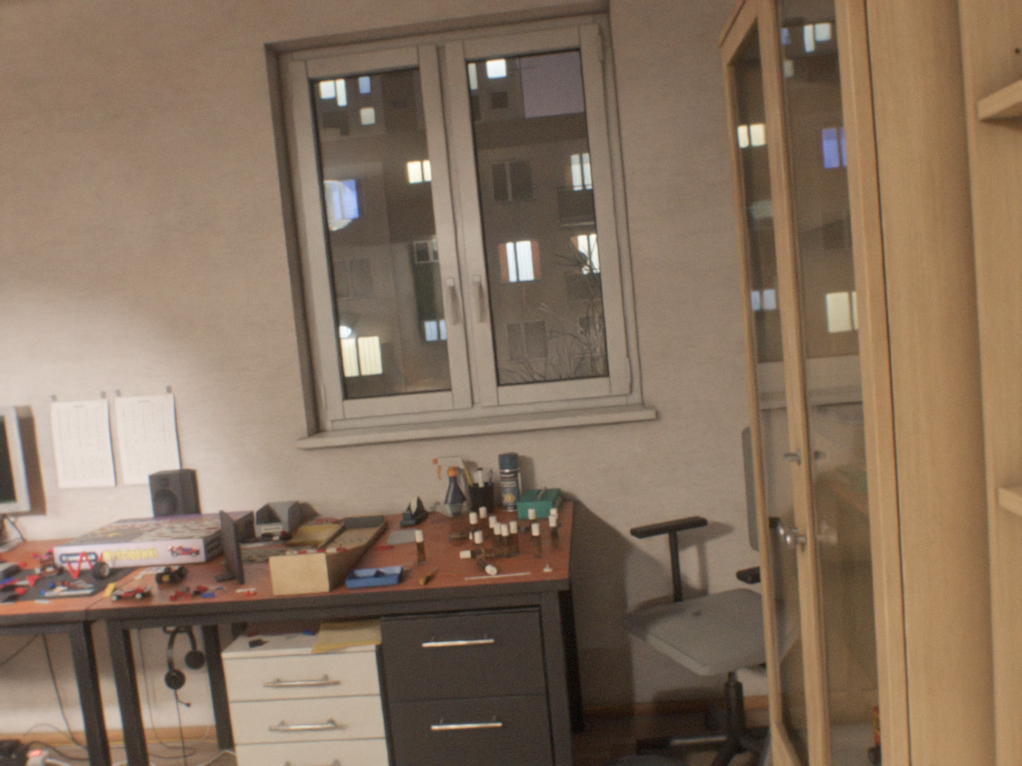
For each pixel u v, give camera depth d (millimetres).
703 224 2913
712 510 2996
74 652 2315
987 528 950
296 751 2384
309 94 3085
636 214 2927
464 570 2308
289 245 3067
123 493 3159
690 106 2882
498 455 2936
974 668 964
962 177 919
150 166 3043
